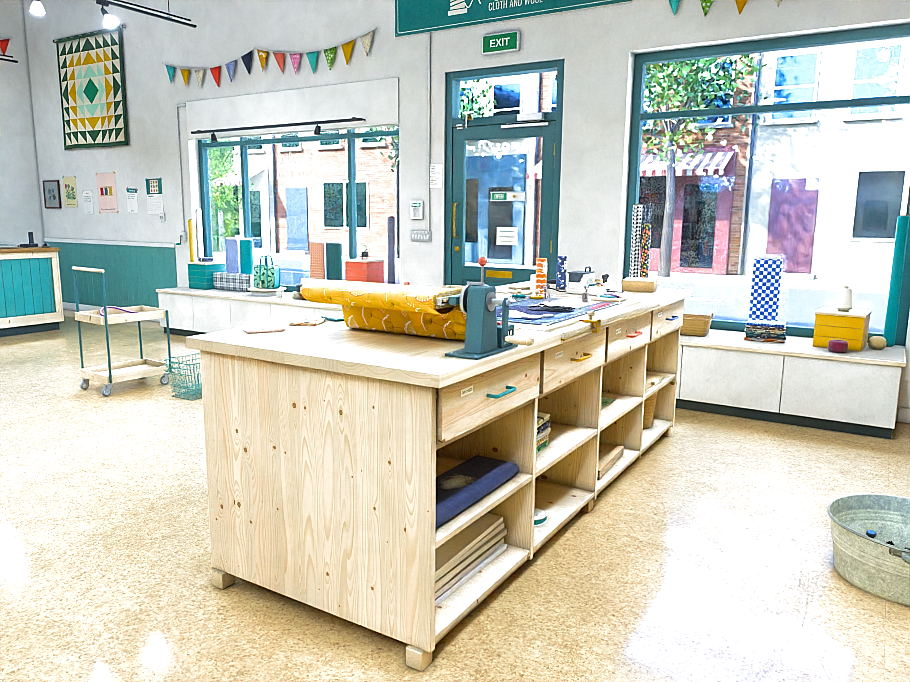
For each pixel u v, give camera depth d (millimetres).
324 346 2274
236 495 2451
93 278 9446
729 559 2806
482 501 2350
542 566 2734
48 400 5080
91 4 8655
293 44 7068
